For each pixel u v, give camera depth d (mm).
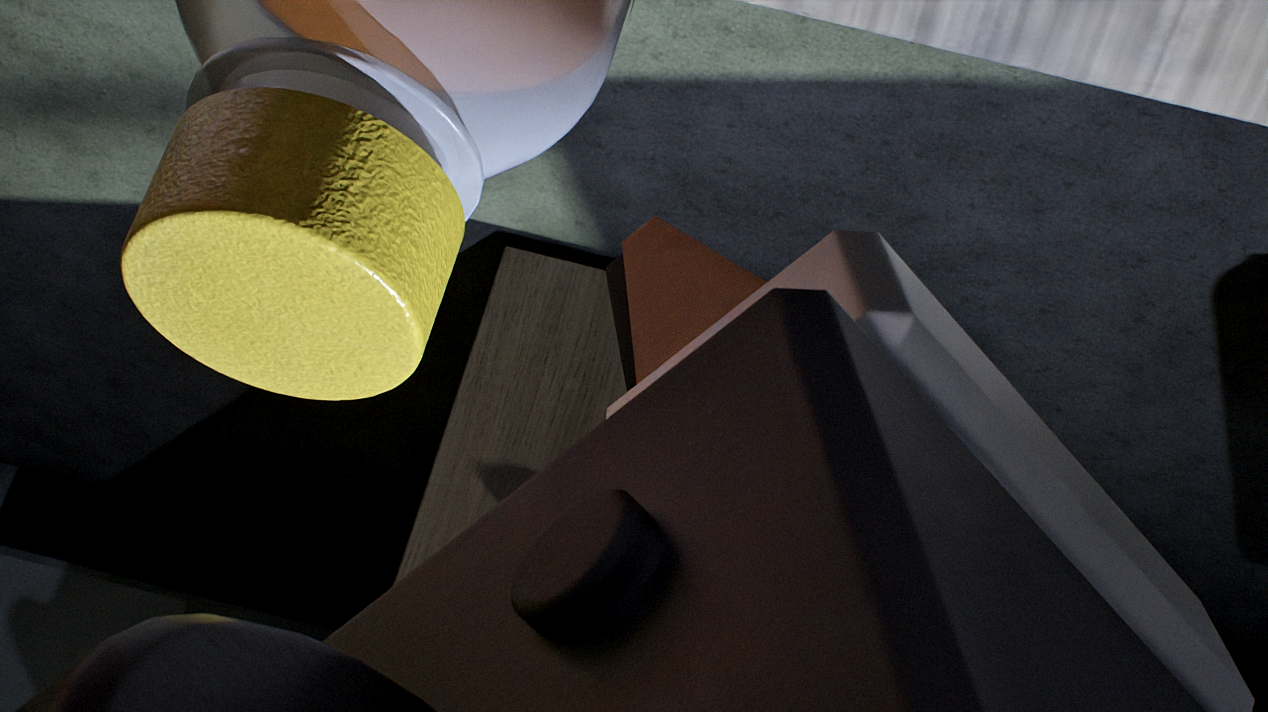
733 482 86
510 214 2069
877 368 93
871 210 1948
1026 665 79
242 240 243
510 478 1930
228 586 2628
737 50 1824
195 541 2654
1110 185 1853
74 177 2180
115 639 74
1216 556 2260
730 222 2006
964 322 2045
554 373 1988
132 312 2353
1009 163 1859
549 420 1963
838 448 83
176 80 2022
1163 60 426
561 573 86
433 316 255
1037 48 431
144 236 246
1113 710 87
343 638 99
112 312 2362
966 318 2040
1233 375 2018
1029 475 108
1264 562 2249
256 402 2444
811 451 83
